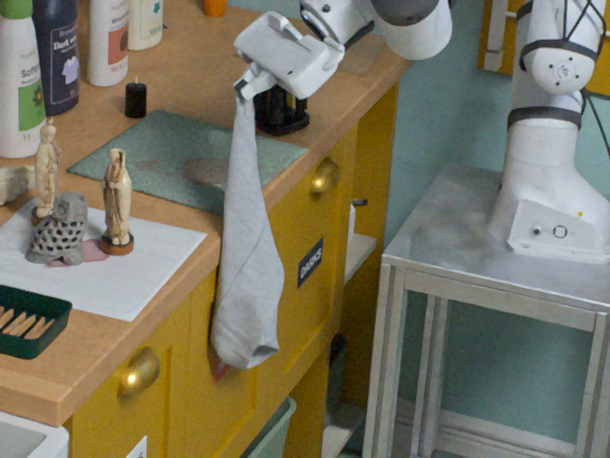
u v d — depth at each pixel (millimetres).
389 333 2918
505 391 3484
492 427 3517
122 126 2845
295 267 2921
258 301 2552
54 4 2783
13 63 2656
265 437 3149
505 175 2909
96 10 2919
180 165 2723
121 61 2983
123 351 2287
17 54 2653
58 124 2837
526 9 2828
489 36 3140
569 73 2706
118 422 2360
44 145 2465
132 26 3106
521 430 3504
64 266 2428
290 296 2931
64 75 2839
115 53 2959
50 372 2191
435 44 2443
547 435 3488
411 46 2433
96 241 2497
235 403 2792
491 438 3527
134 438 2426
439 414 3549
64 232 2404
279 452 3259
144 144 2780
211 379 2663
